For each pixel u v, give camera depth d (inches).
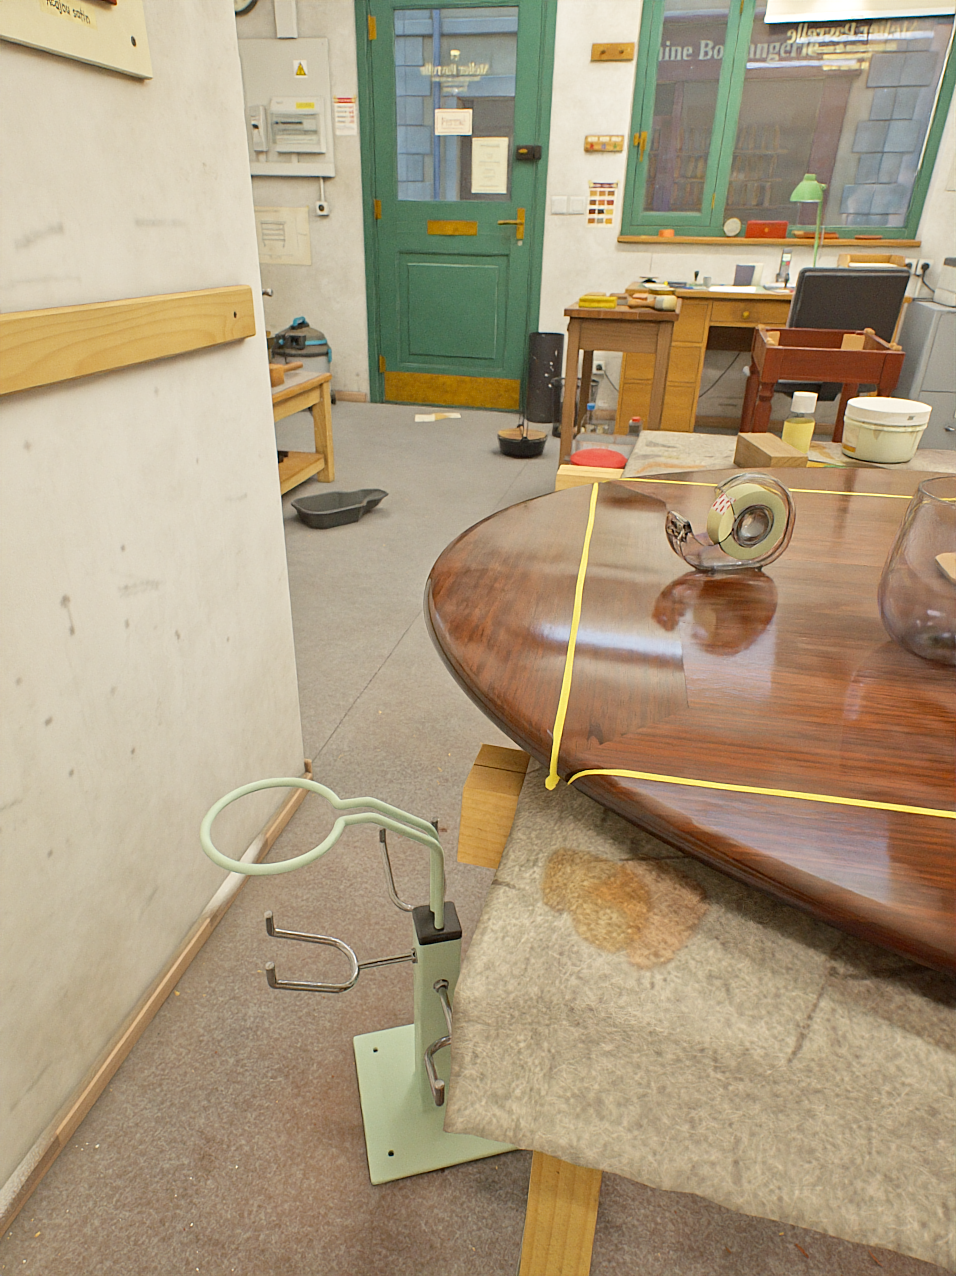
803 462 38.39
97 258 35.40
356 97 175.20
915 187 163.26
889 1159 11.74
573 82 164.72
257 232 192.47
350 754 69.78
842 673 19.59
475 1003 13.45
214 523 47.20
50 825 37.02
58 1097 40.32
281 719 59.63
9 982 35.89
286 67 175.49
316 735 72.25
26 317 31.12
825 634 21.45
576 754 16.38
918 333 155.47
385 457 157.55
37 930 37.15
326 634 89.88
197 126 41.16
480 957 14.25
